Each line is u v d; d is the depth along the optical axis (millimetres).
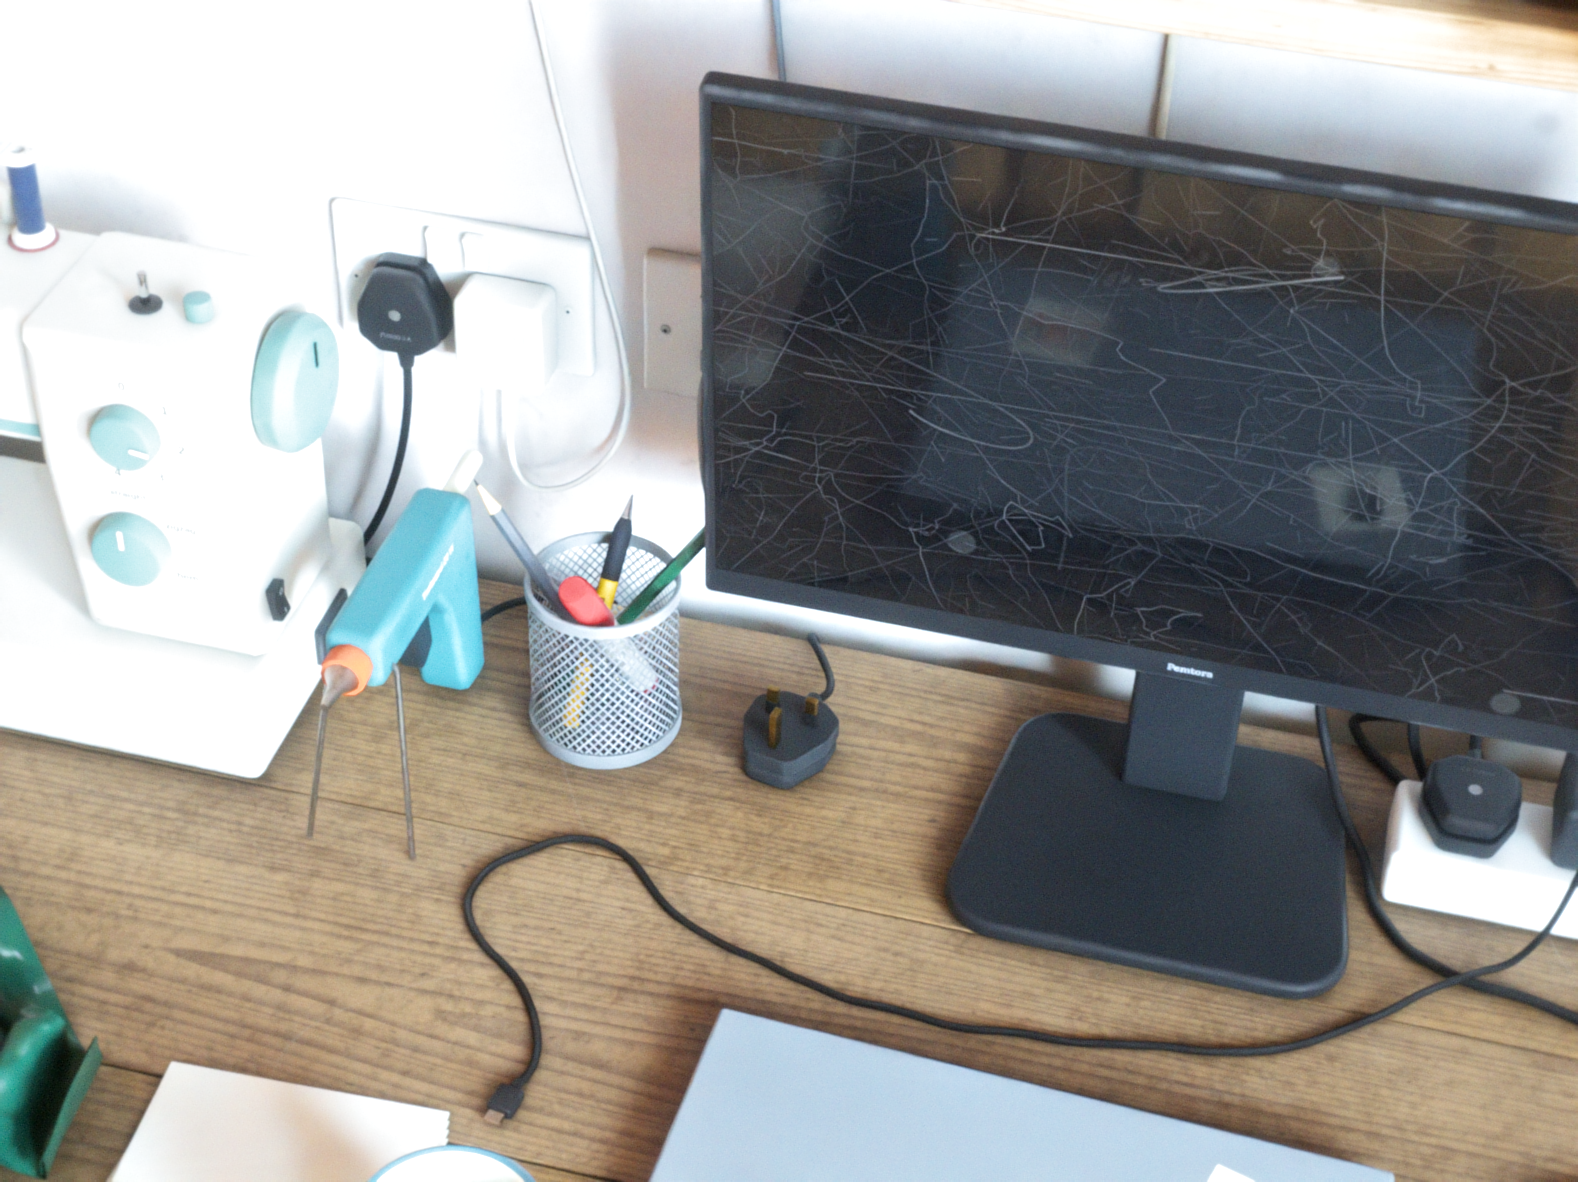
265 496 1327
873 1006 1273
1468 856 1316
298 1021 1258
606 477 1489
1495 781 1325
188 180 1434
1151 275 1137
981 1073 1220
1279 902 1320
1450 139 1233
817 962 1297
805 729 1395
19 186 1303
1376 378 1144
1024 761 1395
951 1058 1253
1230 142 1262
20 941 1242
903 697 1451
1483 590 1208
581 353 1428
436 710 1431
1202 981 1290
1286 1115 1232
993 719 1439
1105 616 1278
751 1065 1220
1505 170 1236
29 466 1486
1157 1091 1241
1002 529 1257
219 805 1369
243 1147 1196
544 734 1404
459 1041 1252
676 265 1374
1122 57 1249
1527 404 1133
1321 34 895
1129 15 909
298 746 1406
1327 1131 1225
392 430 1508
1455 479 1169
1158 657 1288
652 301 1392
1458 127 1228
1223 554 1233
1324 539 1211
